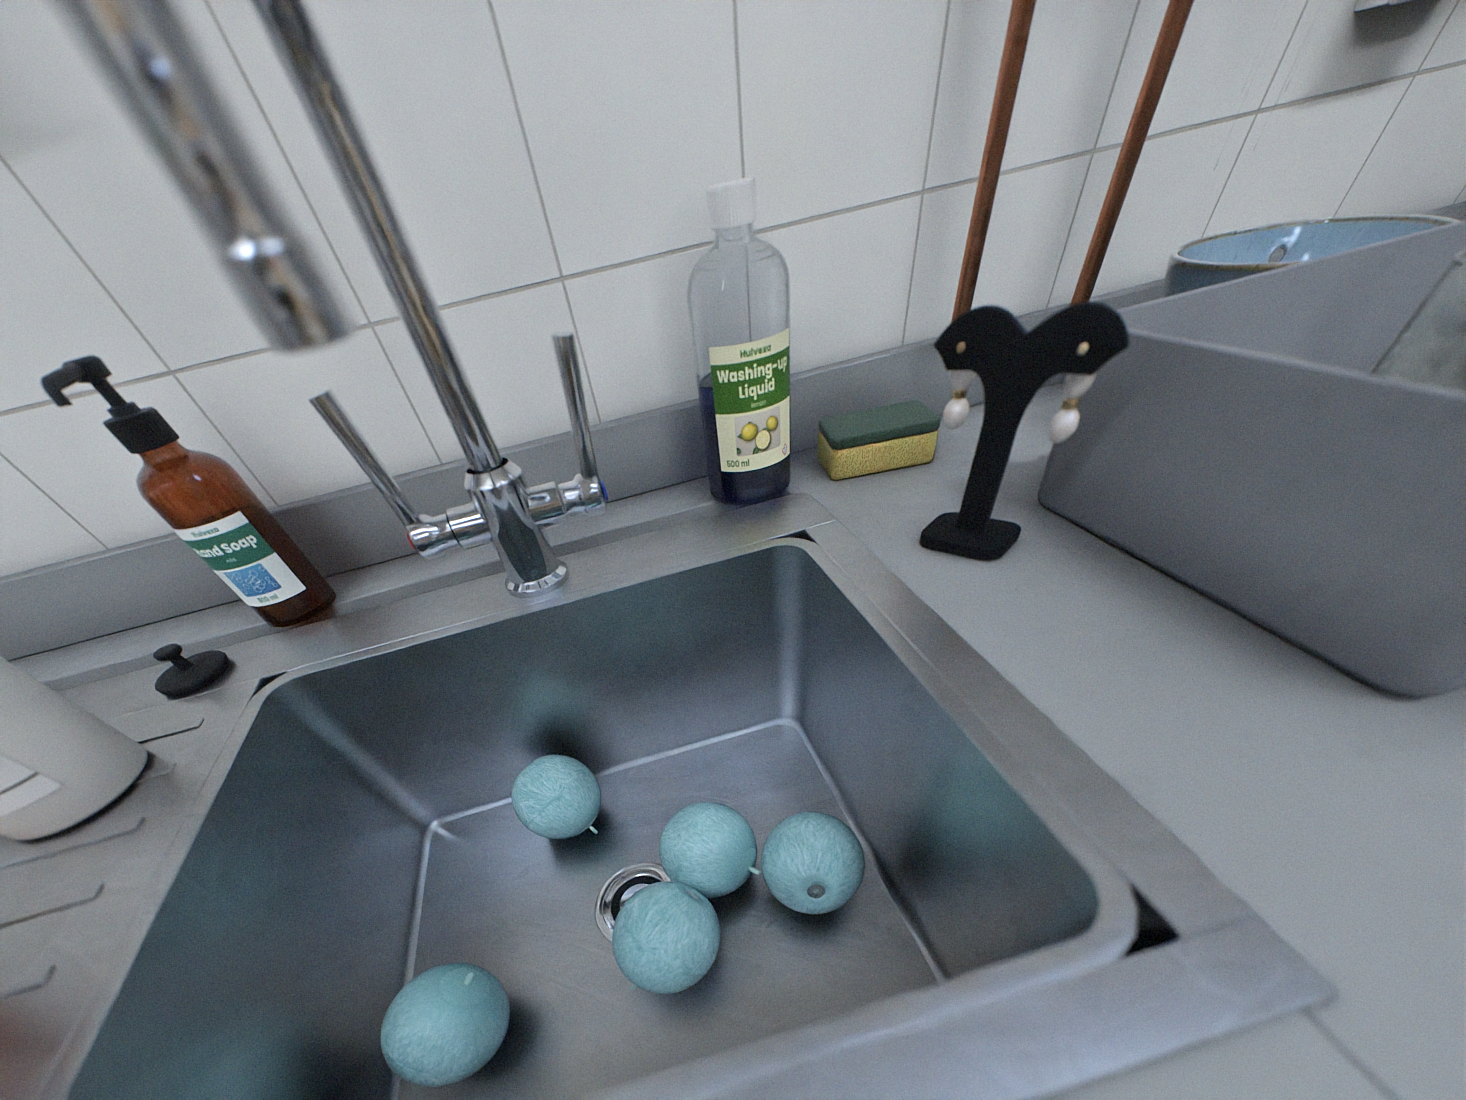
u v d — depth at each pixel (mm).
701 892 369
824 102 335
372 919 387
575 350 293
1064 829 199
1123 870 185
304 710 372
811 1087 156
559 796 412
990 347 268
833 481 435
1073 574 304
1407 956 158
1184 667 245
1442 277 322
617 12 290
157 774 305
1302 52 375
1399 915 165
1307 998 152
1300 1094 141
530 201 335
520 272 358
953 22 324
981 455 303
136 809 289
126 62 98
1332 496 211
